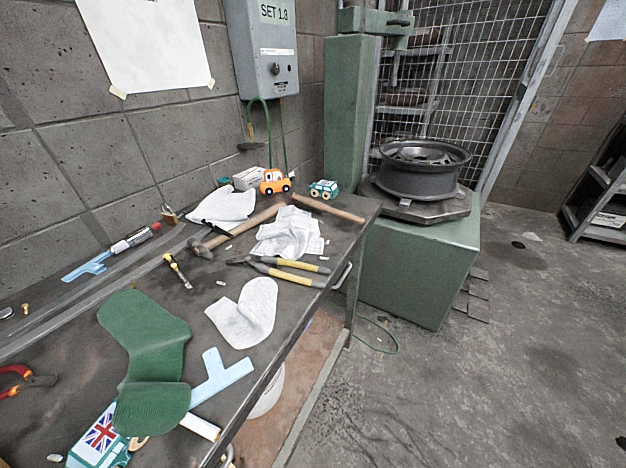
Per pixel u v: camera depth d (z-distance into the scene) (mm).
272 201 824
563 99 1918
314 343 1139
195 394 338
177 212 783
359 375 1191
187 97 733
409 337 1344
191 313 459
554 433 985
